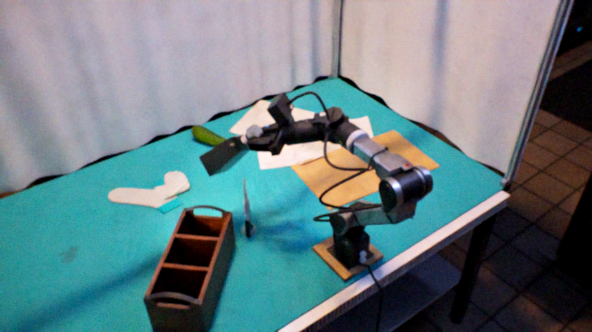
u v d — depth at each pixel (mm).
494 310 2053
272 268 1308
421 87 1771
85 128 1605
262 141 1203
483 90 1535
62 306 1219
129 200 1514
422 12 1630
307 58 2006
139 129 1712
